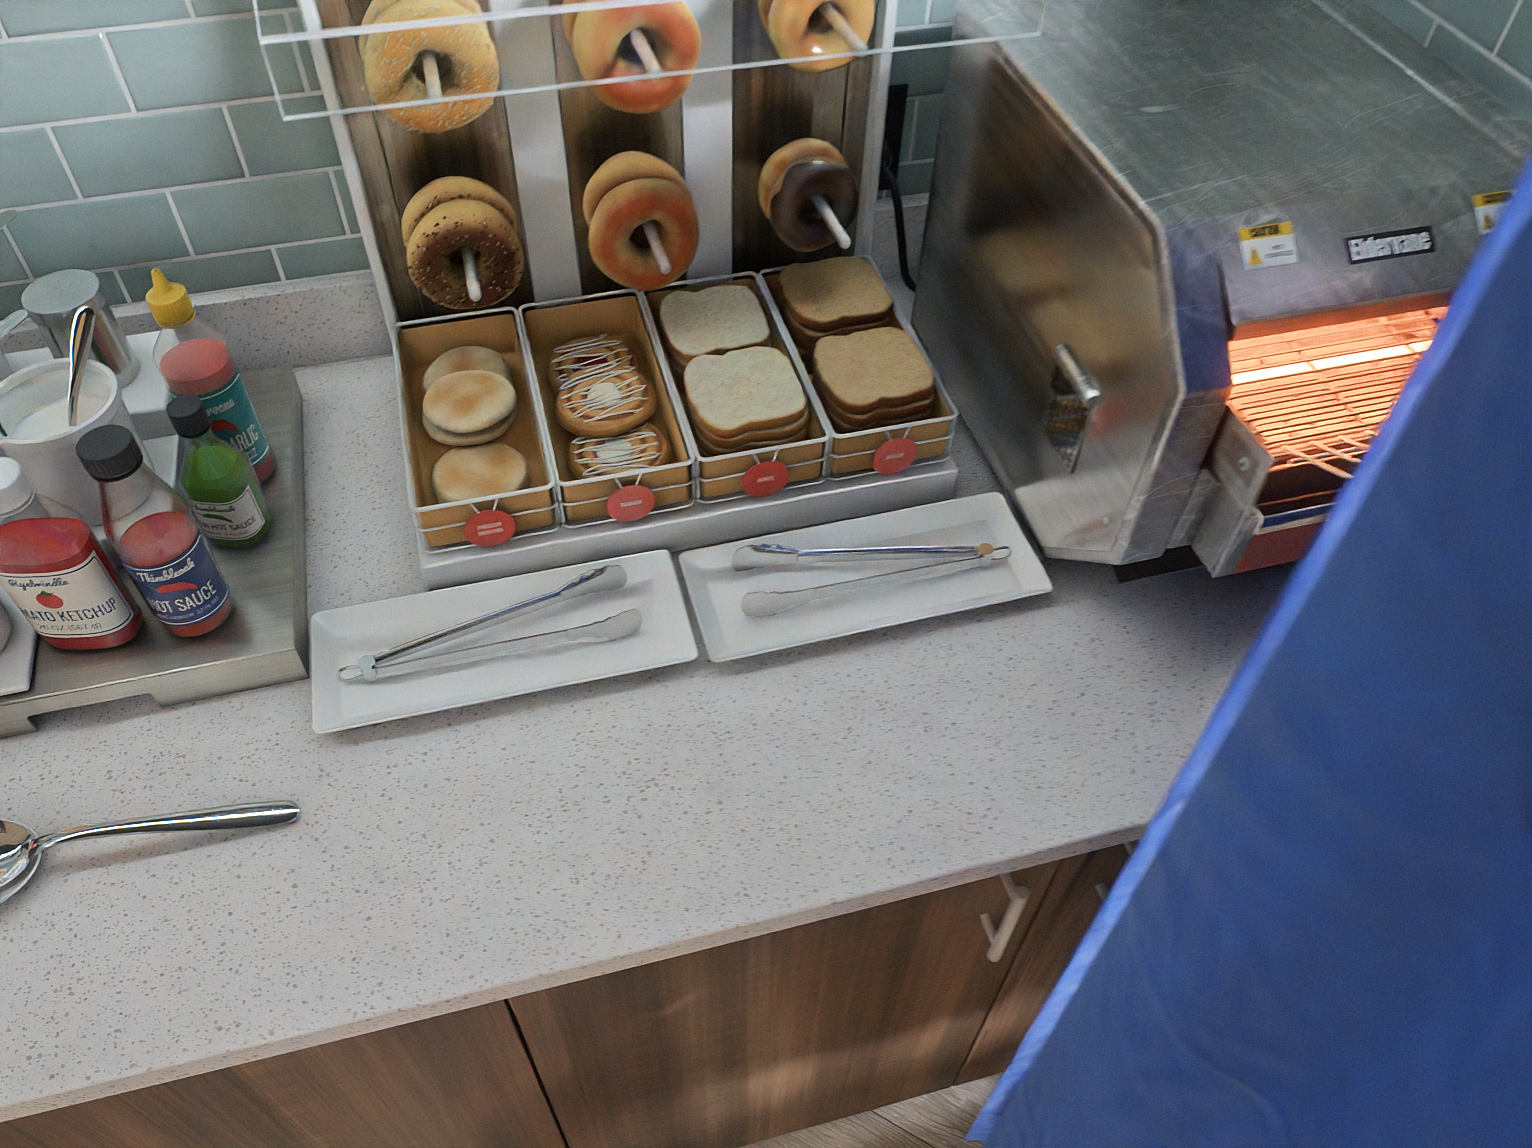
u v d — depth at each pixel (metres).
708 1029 1.111
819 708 0.997
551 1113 1.179
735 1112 1.350
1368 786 0.305
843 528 1.112
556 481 1.021
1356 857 0.319
